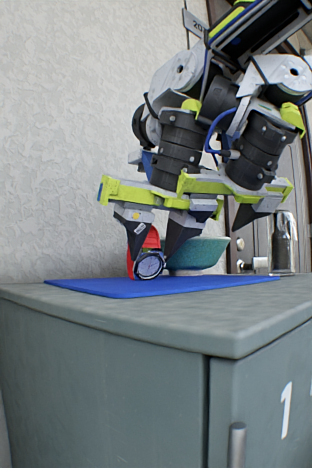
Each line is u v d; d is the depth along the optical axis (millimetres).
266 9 280
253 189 406
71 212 529
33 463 315
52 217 502
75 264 526
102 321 207
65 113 532
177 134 385
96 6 593
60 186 517
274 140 345
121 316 196
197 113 366
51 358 270
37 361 292
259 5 267
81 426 235
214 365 154
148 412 181
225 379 149
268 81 345
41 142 495
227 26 299
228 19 311
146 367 185
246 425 138
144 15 704
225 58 343
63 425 257
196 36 864
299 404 210
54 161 512
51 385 271
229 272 841
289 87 346
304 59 355
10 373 354
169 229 460
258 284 374
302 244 1365
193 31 845
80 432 236
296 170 1394
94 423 222
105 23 610
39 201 487
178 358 168
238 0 298
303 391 216
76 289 347
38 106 493
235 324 157
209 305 228
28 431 321
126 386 197
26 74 476
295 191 1346
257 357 161
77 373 239
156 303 247
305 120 1522
